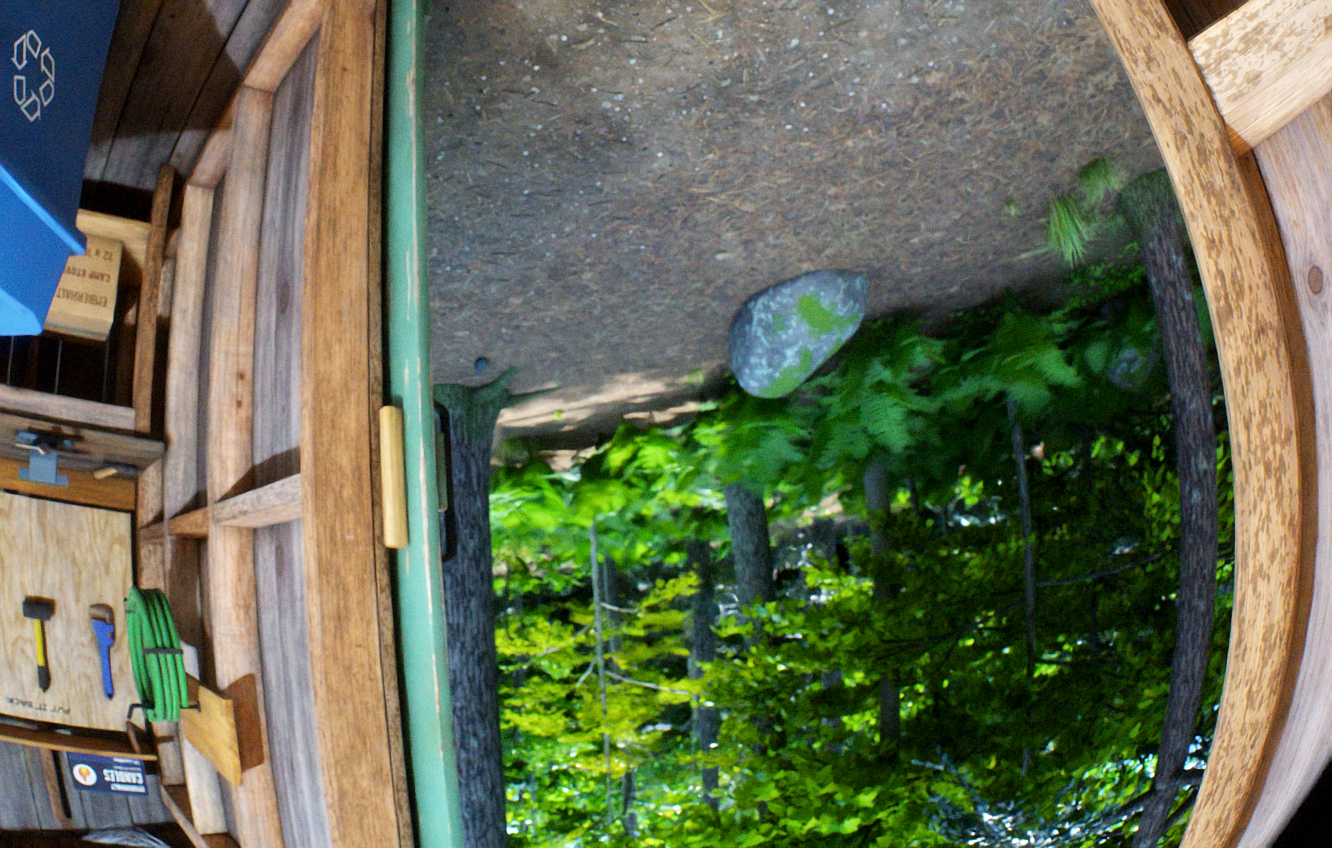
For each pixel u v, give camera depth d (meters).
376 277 1.179
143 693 1.356
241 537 1.437
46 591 1.958
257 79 1.829
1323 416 0.167
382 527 1.028
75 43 1.150
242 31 1.722
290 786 1.159
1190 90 0.230
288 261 1.518
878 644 4.660
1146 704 2.423
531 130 2.216
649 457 5.426
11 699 1.694
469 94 2.041
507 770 28.786
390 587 0.997
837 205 2.759
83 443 1.752
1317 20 0.141
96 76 1.238
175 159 2.197
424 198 1.190
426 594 0.952
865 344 4.037
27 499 2.049
